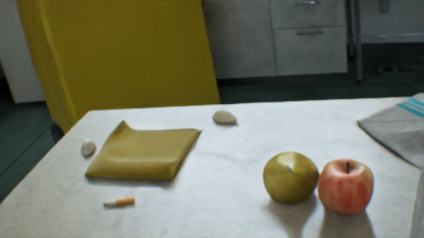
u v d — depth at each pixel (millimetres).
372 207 434
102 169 578
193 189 529
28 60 2834
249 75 2622
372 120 609
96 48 1662
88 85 1681
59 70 1583
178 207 498
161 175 551
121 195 538
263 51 2519
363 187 399
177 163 572
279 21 2399
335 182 405
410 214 406
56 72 1611
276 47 2487
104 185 566
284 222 441
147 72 1867
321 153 560
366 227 406
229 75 2652
